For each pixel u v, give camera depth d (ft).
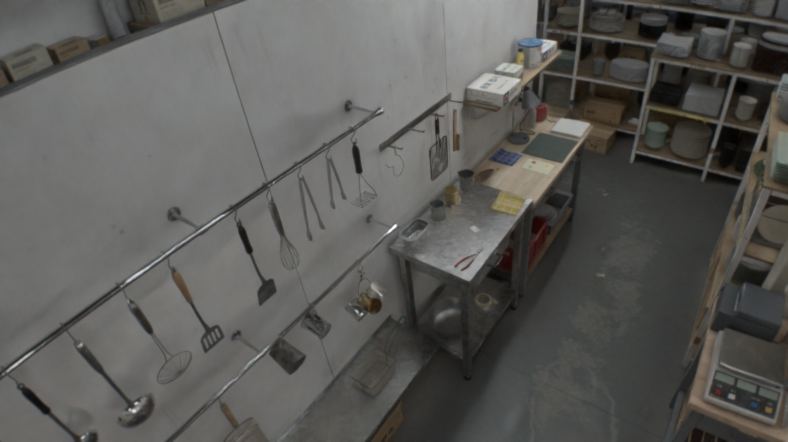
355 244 6.857
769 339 5.523
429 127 7.612
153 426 4.710
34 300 3.388
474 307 9.341
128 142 3.711
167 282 4.411
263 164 4.986
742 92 12.944
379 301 6.755
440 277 7.645
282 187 5.315
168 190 4.149
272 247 5.466
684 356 8.717
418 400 8.521
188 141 4.174
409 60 6.608
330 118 5.629
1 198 3.013
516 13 9.055
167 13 10.231
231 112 4.464
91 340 3.889
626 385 8.378
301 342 6.476
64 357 3.709
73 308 3.681
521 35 9.559
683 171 13.549
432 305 9.017
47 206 3.305
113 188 3.714
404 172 7.387
